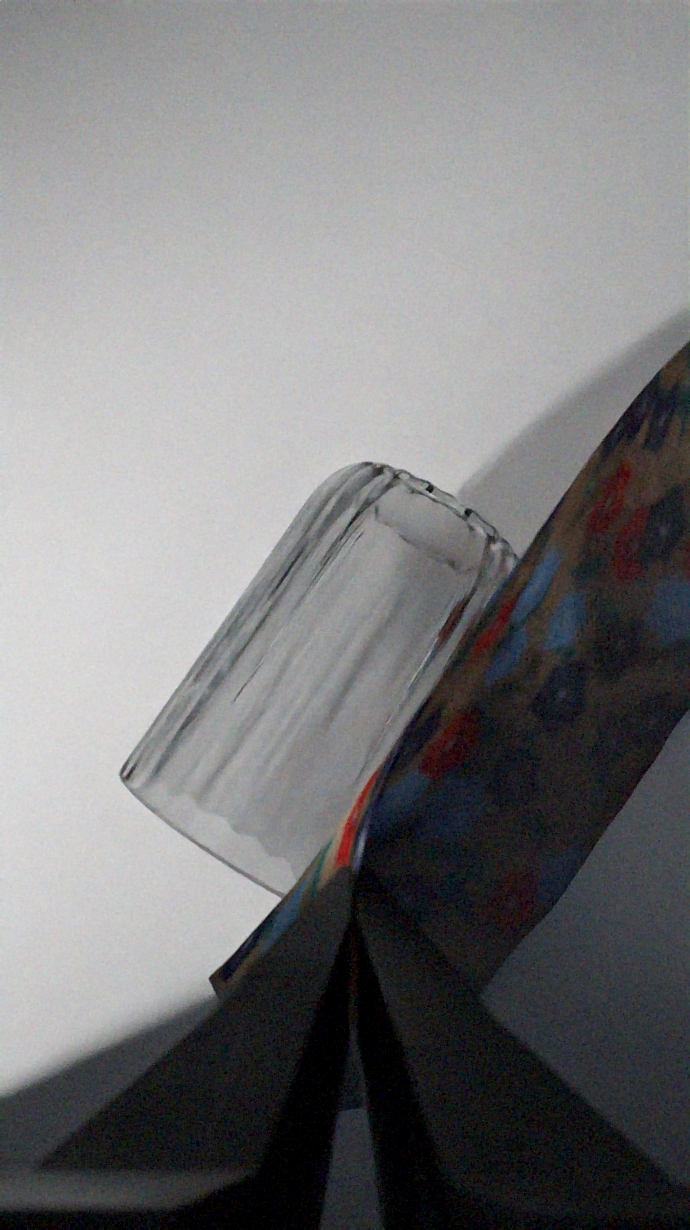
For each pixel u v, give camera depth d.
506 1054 0.078
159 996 0.246
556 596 0.192
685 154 0.296
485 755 0.203
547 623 0.195
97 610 0.283
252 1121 0.069
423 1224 0.070
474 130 0.313
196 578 0.280
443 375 0.287
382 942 0.098
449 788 0.201
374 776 0.138
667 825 0.238
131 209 0.327
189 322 0.309
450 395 0.285
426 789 0.196
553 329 0.286
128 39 0.351
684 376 0.193
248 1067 0.075
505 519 0.270
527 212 0.300
